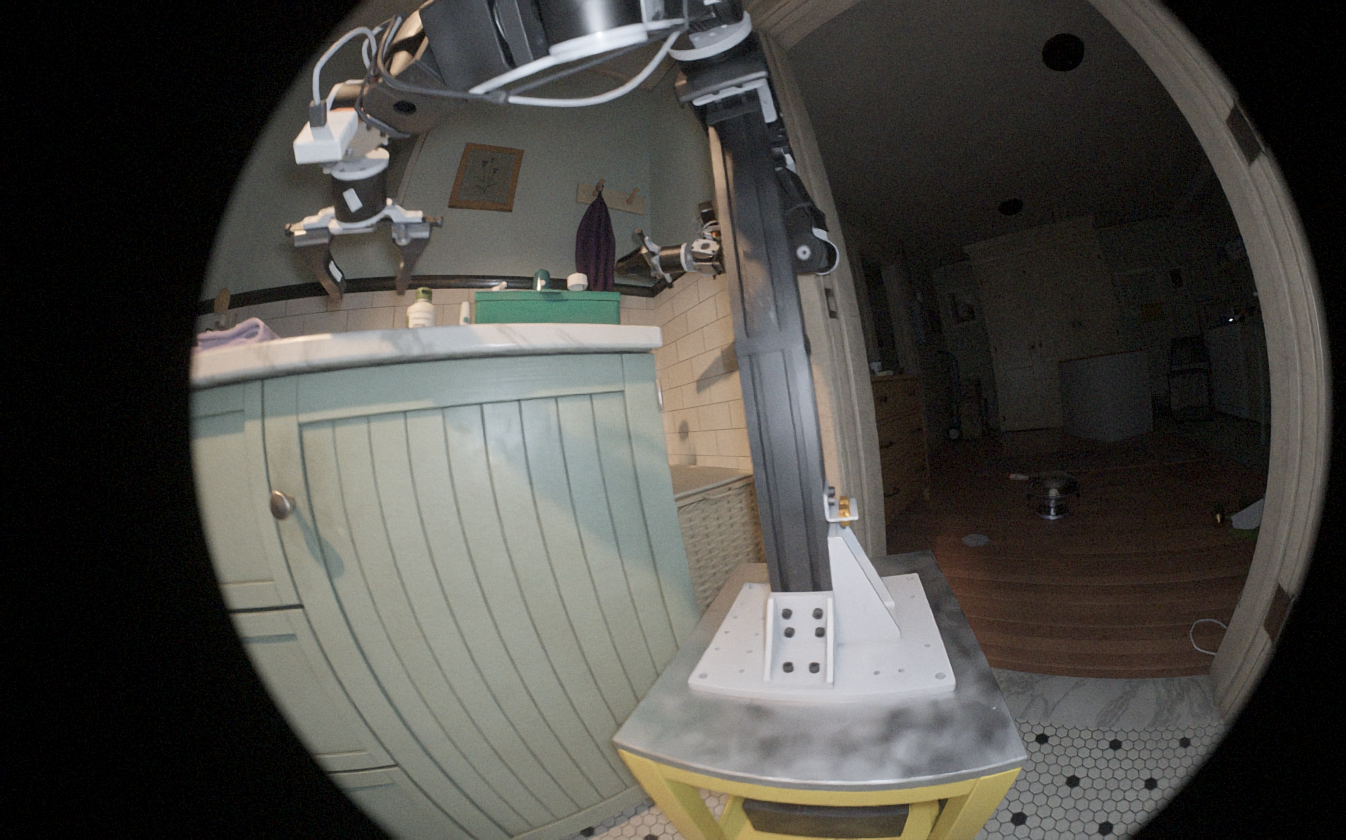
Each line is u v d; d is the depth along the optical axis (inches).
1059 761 8.42
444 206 24.00
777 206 10.91
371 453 7.35
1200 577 13.70
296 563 3.58
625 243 42.47
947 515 61.79
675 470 35.99
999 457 94.17
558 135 33.98
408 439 8.62
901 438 62.09
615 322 16.52
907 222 114.96
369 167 3.93
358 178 3.77
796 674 9.19
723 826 8.75
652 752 6.28
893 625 10.28
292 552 3.55
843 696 8.05
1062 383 100.79
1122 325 98.53
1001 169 73.78
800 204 17.07
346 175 3.33
